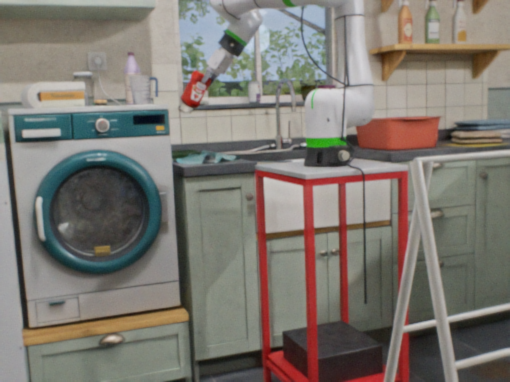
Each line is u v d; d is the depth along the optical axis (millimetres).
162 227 2405
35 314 2283
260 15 2309
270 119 3098
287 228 2513
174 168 2515
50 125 2210
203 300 2450
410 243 860
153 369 2403
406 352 1958
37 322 2306
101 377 2336
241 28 2283
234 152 3008
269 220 2480
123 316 2415
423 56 3366
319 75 17273
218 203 2428
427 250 794
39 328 2315
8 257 1561
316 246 2594
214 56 2303
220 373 2586
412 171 807
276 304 2573
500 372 2483
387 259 2725
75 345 2278
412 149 2798
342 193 2246
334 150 1881
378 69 3273
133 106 2305
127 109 2299
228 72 17356
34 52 2687
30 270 2255
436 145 3016
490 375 2460
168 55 2888
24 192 2213
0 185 1531
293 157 3030
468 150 2782
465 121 3333
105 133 2280
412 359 2649
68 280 2306
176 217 2588
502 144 2867
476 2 3402
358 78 2030
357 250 2675
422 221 798
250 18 2269
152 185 2326
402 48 3021
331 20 3326
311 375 1834
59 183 2211
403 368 1961
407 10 3043
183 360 2433
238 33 2287
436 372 2510
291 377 2017
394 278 2750
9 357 1561
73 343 2275
